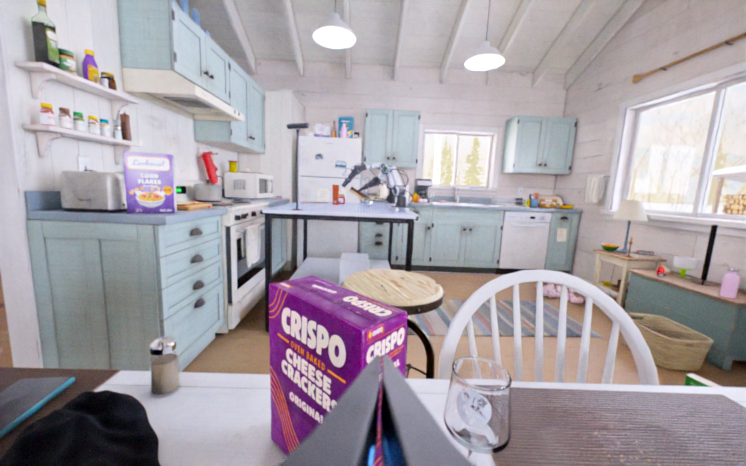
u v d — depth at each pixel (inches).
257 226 88.93
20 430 14.86
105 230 52.50
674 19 106.84
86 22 61.91
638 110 123.73
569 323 98.41
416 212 146.23
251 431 15.47
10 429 14.66
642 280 97.37
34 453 12.48
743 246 85.06
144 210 55.56
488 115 164.09
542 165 155.80
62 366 56.31
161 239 53.88
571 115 158.54
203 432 15.28
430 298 35.61
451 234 149.36
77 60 60.32
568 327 95.39
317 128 149.56
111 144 69.17
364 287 38.10
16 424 14.97
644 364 26.00
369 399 2.68
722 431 16.67
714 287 84.49
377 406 2.94
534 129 153.46
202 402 17.36
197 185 93.30
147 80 71.58
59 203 57.06
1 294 103.51
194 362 69.24
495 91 162.34
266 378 19.74
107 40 67.04
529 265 151.53
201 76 82.99
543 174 165.05
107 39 67.03
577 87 154.82
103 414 14.51
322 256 143.29
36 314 54.45
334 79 160.25
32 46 52.14
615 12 130.08
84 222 52.30
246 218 83.83
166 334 56.33
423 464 1.97
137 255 53.53
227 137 102.58
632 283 100.90
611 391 19.73
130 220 52.64
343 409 2.52
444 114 163.67
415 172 167.85
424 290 37.87
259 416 16.49
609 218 130.71
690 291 83.12
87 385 18.27
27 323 54.20
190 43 77.72
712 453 15.19
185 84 71.84
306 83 160.33
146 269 53.60
